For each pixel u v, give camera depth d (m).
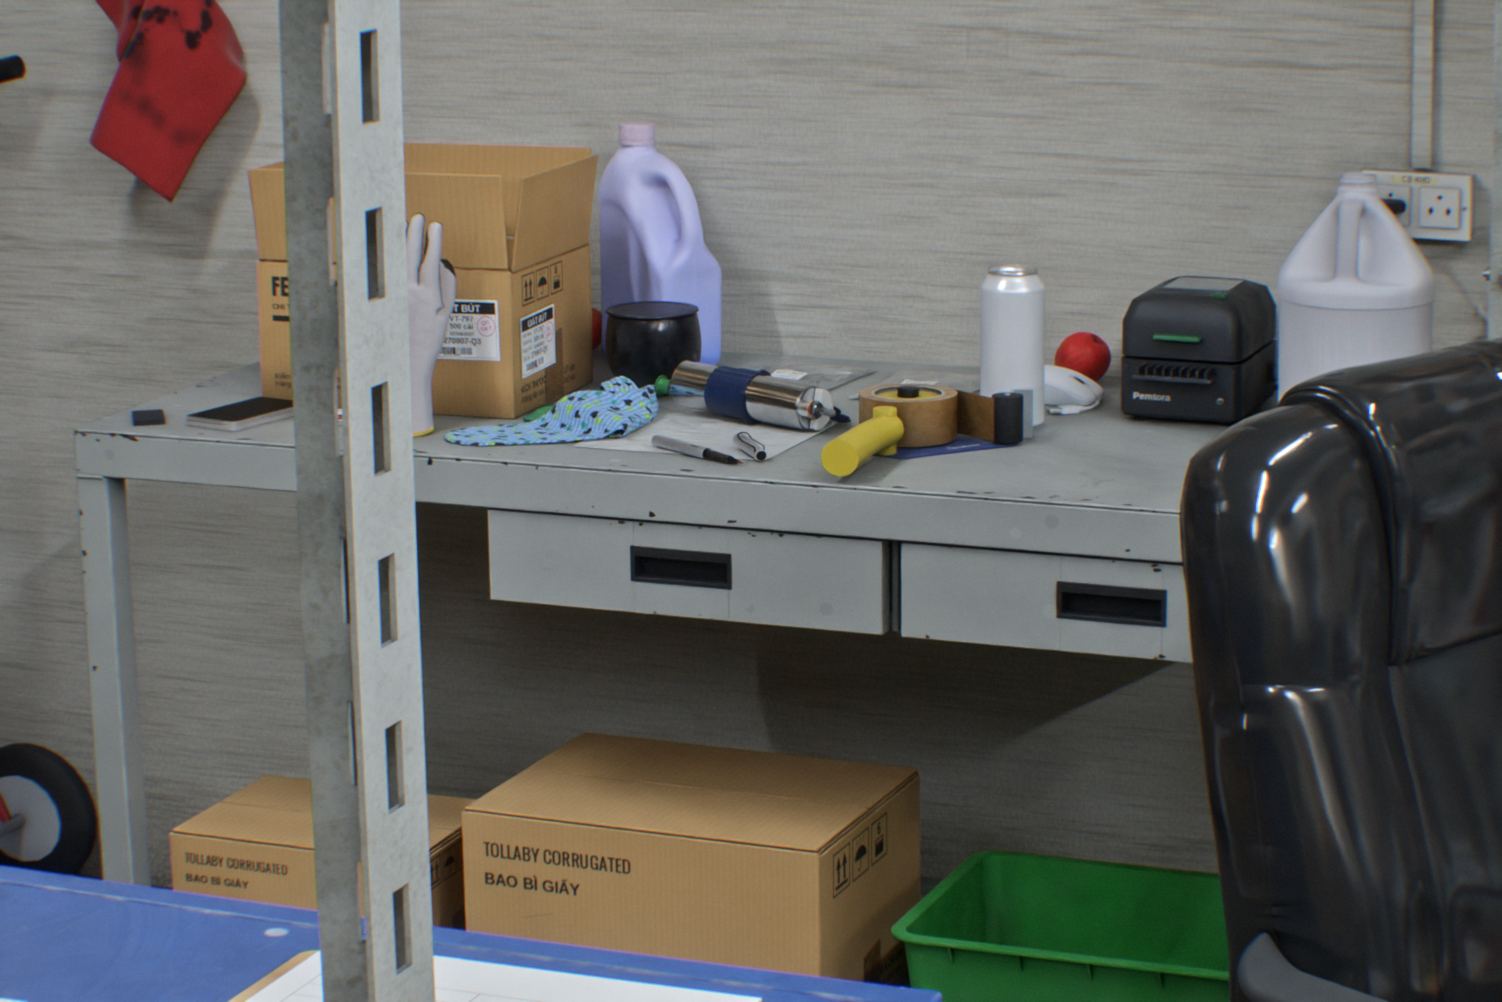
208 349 4.423
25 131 4.450
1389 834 2.452
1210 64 3.861
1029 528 3.377
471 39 4.186
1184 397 3.684
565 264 3.863
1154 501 3.353
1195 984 3.471
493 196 3.700
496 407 3.768
